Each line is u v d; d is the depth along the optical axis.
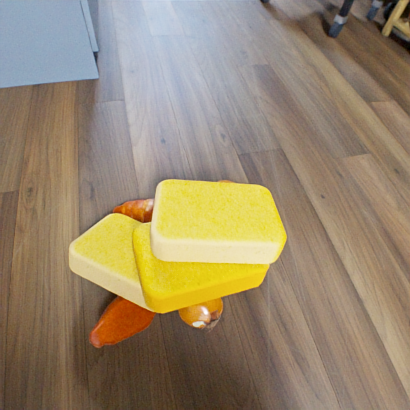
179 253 0.355
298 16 1.193
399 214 0.636
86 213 0.561
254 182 0.646
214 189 0.429
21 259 0.495
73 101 0.742
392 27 1.156
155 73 0.846
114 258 0.419
